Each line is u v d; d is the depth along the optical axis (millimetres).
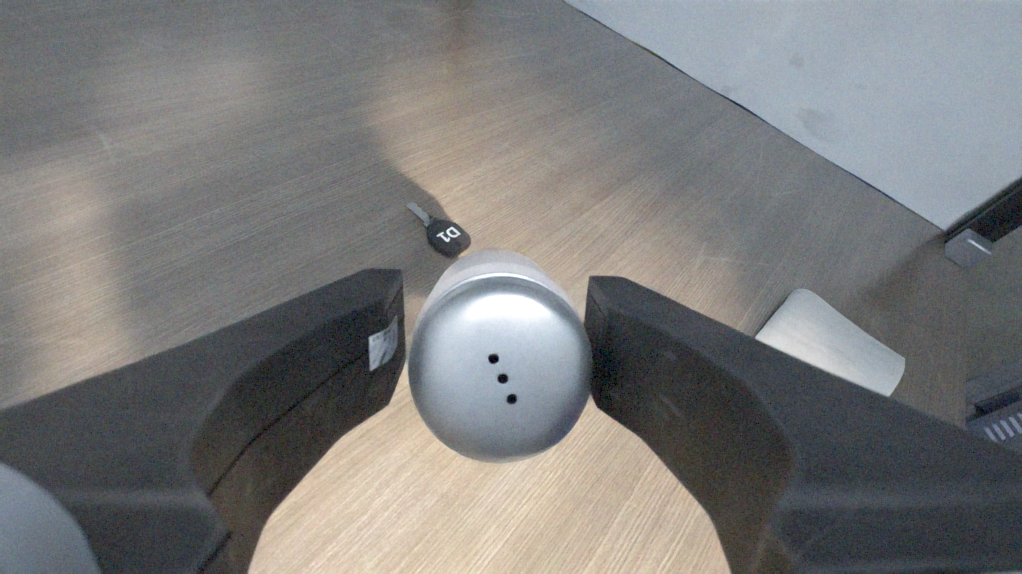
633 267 317
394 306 93
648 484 219
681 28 566
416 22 484
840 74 477
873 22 438
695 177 419
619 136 433
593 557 192
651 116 478
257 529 59
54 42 319
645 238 342
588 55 542
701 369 68
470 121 385
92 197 244
